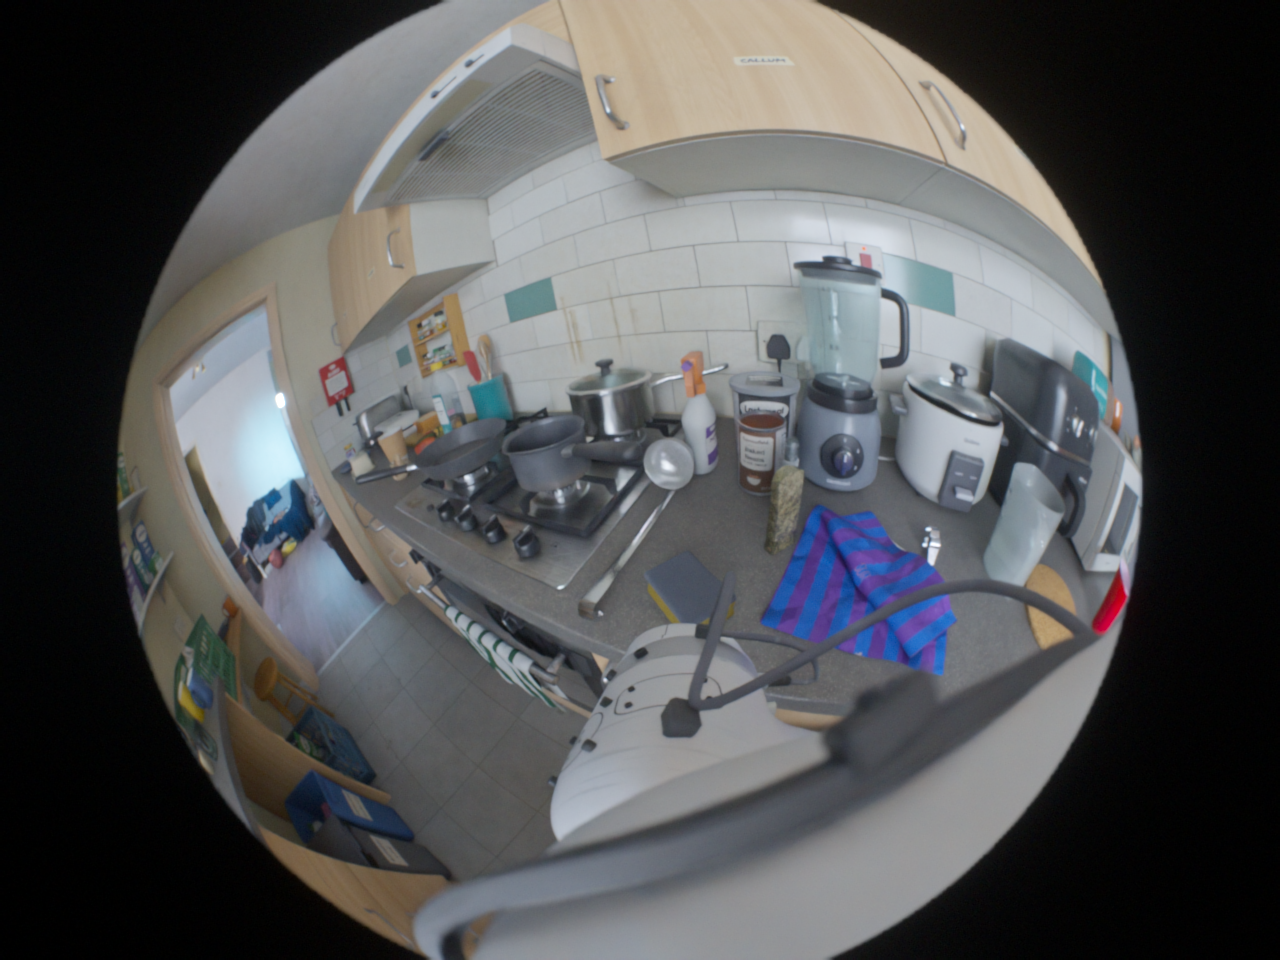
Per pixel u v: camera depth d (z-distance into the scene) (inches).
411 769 27.12
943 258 10.58
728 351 26.38
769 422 19.19
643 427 27.03
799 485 13.56
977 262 8.04
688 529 17.79
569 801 2.11
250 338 49.29
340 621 55.86
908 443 14.85
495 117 9.72
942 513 13.32
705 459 21.46
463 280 34.84
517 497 23.31
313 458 41.64
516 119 10.90
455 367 45.02
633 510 20.10
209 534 16.70
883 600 9.61
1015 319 7.56
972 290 10.08
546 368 36.90
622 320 29.37
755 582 13.81
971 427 9.65
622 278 26.77
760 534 16.35
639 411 25.03
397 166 10.16
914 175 5.07
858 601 10.82
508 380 40.93
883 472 18.30
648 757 2.29
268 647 25.95
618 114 8.70
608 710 3.56
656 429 29.28
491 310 35.72
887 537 13.52
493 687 44.09
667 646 5.14
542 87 7.43
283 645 31.06
